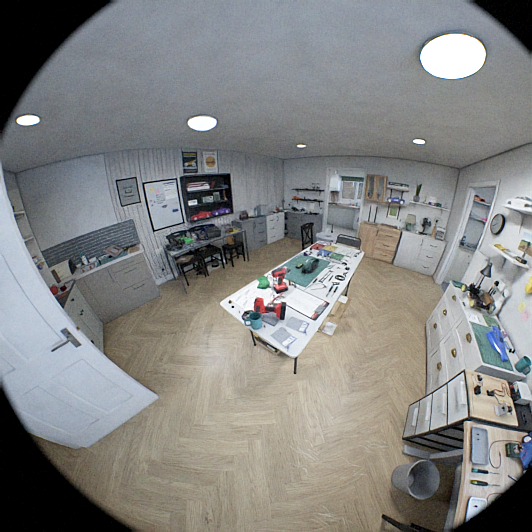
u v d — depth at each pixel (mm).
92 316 1095
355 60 472
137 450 399
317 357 1422
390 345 1467
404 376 1109
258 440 721
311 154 3459
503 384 312
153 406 763
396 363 1255
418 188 2511
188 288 2377
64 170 709
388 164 2778
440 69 283
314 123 1552
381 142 1900
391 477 386
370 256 3534
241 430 775
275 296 1225
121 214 1594
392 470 431
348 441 696
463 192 1799
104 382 482
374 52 378
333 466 543
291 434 775
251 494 364
